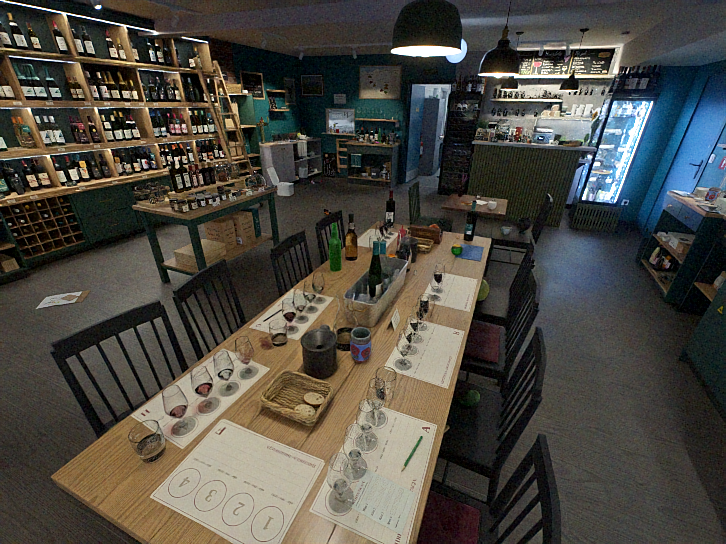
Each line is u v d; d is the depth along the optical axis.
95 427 1.321
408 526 0.793
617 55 5.336
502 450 1.187
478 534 1.031
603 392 2.171
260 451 0.954
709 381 2.100
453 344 1.400
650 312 3.039
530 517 1.501
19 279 3.340
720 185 3.334
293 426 1.031
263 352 1.331
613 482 1.649
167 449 0.955
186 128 4.966
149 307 1.415
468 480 1.643
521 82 5.979
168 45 4.527
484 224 5.195
